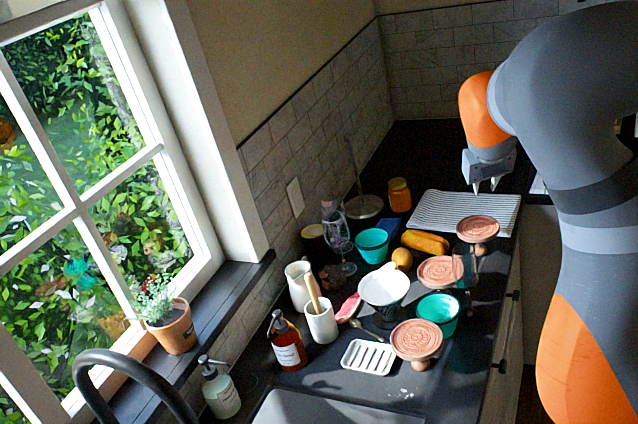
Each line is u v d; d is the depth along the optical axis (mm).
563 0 1953
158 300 1263
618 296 650
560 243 1833
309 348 1405
